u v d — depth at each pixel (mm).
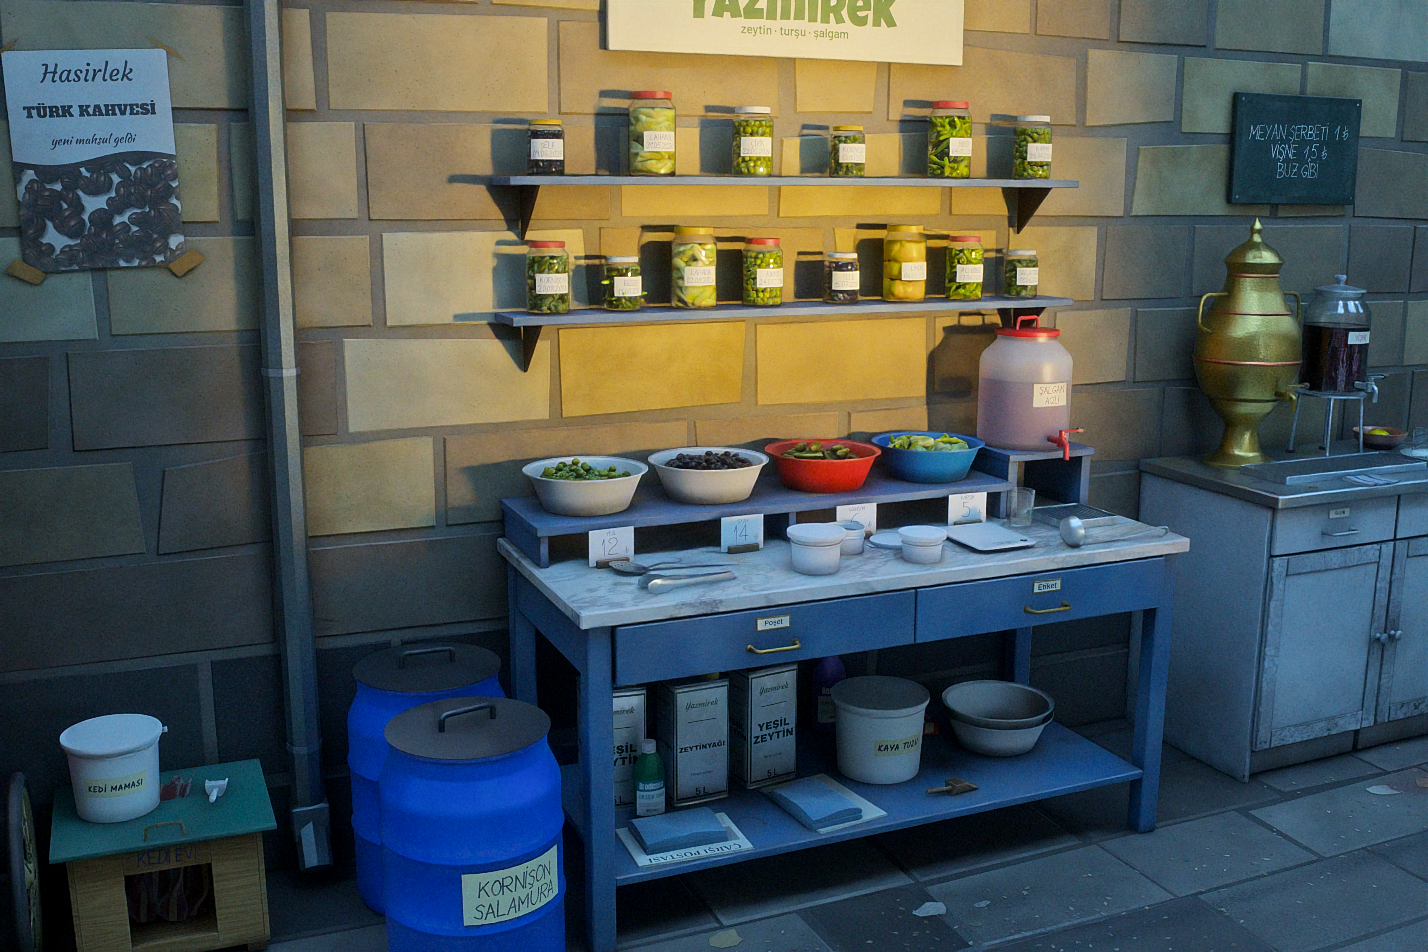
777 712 3469
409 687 3083
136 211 2977
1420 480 3905
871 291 3736
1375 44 4286
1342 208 4351
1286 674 3871
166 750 3226
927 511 3736
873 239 3710
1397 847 3513
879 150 3665
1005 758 3650
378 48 3120
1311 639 3885
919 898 3294
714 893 3310
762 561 3236
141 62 2924
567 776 3536
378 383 3264
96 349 3007
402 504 3339
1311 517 3788
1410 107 4393
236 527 3194
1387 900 3247
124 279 3000
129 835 2896
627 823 3275
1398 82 4351
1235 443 4087
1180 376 4214
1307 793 3852
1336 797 3815
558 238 3366
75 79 2880
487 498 3421
